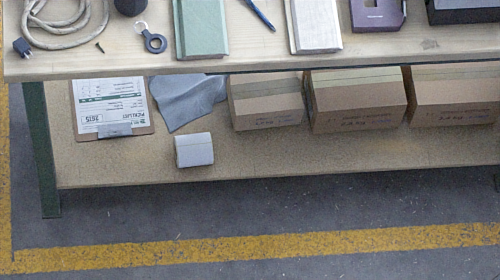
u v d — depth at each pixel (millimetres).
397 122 3664
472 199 3816
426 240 3751
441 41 3000
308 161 3635
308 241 3739
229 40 2984
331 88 3584
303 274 3692
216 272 3687
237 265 3698
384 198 3809
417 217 3784
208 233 3741
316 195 3806
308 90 3663
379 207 3795
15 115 3897
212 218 3763
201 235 3737
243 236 3740
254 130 3674
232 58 2962
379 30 2997
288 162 3631
